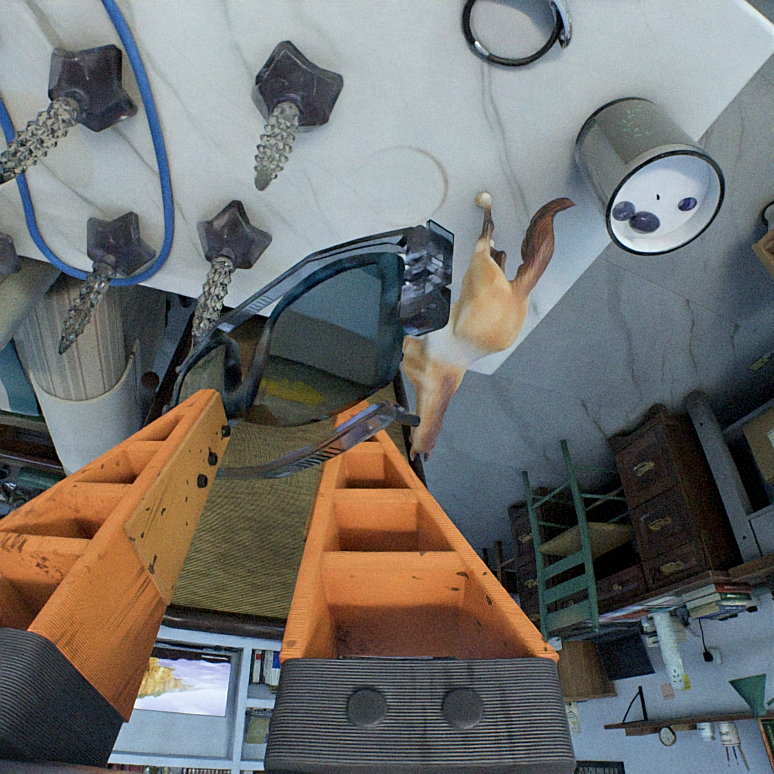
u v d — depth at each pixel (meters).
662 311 1.527
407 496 0.081
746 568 1.448
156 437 0.103
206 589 0.541
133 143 0.342
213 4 0.268
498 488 2.604
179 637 3.575
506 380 1.831
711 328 1.588
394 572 0.067
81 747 0.060
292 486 0.718
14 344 0.984
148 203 0.386
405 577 0.068
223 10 0.272
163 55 0.292
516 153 0.357
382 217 0.406
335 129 0.342
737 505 1.586
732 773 1.747
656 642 2.010
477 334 0.341
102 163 0.353
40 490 1.639
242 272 0.452
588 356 1.717
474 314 0.335
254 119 0.333
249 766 3.232
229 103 0.322
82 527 0.088
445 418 2.039
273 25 0.281
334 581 0.069
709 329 1.592
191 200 0.387
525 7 0.272
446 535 0.072
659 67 0.296
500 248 0.432
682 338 1.633
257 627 0.520
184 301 1.013
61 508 0.083
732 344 1.654
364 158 0.361
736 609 1.564
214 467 0.115
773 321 1.550
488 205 0.369
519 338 0.529
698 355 1.708
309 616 0.060
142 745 3.271
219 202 0.390
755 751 1.694
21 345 0.988
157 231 0.410
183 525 0.097
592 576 1.810
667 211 0.309
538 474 2.476
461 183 0.379
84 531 0.088
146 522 0.082
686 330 1.599
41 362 0.716
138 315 0.995
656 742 2.119
